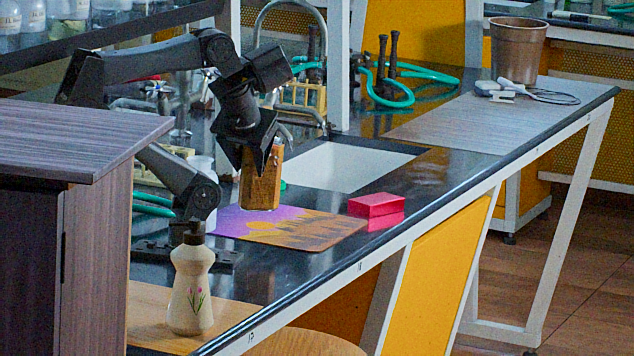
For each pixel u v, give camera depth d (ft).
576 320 18.499
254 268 10.482
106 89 14.594
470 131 14.249
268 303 9.893
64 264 6.377
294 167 13.391
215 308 9.739
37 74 25.692
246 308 9.773
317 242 11.037
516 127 14.496
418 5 16.939
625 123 20.932
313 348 10.729
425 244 12.382
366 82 15.172
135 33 10.993
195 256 9.196
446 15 16.854
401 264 11.948
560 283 19.674
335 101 13.931
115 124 6.841
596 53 20.899
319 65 15.544
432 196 12.291
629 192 21.050
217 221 11.332
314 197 12.067
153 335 9.267
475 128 14.363
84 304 6.680
